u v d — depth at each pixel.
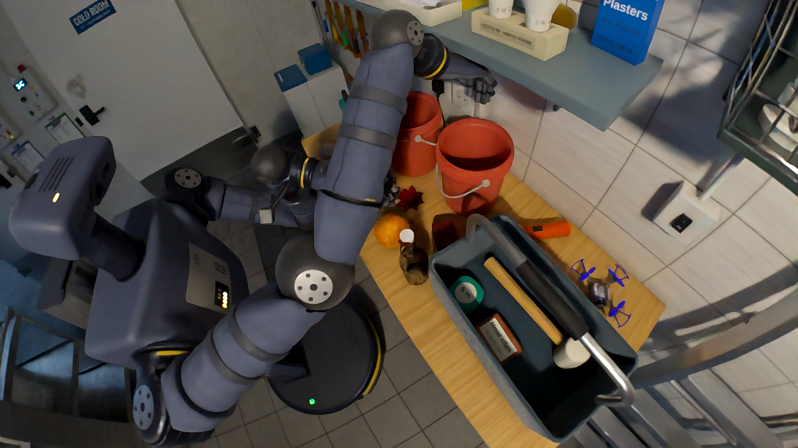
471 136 0.676
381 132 0.294
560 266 0.537
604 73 0.282
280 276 0.262
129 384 0.836
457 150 0.701
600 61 0.302
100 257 0.257
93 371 0.827
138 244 0.322
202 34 1.543
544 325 0.415
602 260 0.522
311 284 0.255
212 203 0.539
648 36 0.260
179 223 0.432
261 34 1.778
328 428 0.877
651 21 0.244
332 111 1.928
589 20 0.370
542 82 0.283
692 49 0.251
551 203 0.654
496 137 0.634
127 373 0.874
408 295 0.549
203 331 0.343
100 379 0.804
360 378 0.868
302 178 0.452
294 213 0.639
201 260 0.426
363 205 0.286
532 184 0.693
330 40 1.839
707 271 0.311
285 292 0.257
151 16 1.241
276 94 2.094
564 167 0.565
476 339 0.354
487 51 0.348
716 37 0.216
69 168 0.210
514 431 0.323
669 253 0.381
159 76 1.444
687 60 0.263
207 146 1.892
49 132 1.121
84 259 0.291
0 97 0.793
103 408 0.684
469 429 0.829
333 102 1.892
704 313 0.323
